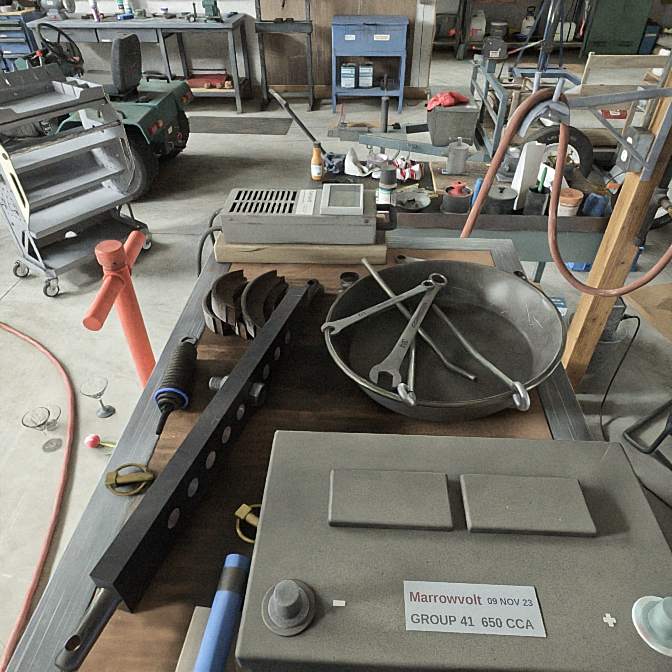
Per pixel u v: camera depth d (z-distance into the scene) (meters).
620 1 7.477
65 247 3.231
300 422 0.657
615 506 0.375
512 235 1.885
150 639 0.461
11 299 3.008
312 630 0.311
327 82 6.119
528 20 7.709
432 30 5.710
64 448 2.161
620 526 0.362
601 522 0.365
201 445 0.550
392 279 0.821
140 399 0.690
